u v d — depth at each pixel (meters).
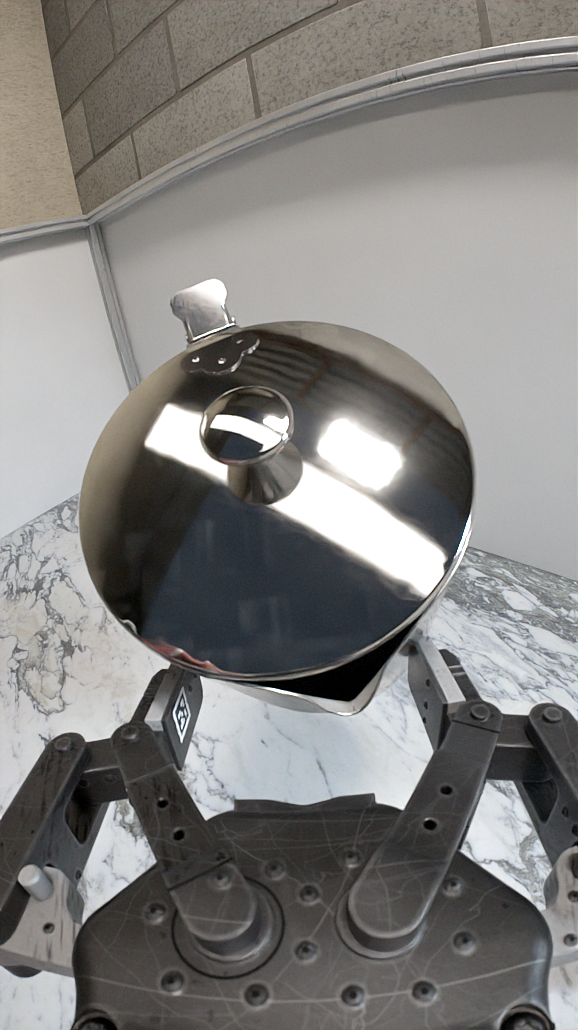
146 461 0.110
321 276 0.587
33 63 0.691
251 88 0.510
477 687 0.443
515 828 0.295
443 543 0.085
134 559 0.098
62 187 0.925
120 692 0.520
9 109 0.718
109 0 0.510
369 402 0.104
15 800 0.073
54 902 0.055
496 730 0.082
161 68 0.572
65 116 0.815
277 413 0.090
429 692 0.109
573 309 0.380
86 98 0.732
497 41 0.278
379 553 0.086
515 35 0.261
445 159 0.377
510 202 0.361
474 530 0.638
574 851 0.052
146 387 0.126
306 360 0.115
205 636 0.087
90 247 0.889
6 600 0.724
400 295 0.522
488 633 0.506
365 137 0.418
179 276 0.787
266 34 0.429
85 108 0.756
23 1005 0.188
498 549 0.621
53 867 0.065
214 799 0.383
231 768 0.413
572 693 0.399
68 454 1.032
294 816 0.071
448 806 0.061
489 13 0.258
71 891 0.058
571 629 0.475
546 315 0.406
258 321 0.719
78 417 1.025
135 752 0.090
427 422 0.099
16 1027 0.167
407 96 0.351
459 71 0.283
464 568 0.620
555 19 0.221
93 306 0.959
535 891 0.239
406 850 0.054
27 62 0.678
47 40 0.675
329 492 0.094
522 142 0.311
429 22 0.305
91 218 0.836
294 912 0.050
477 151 0.349
